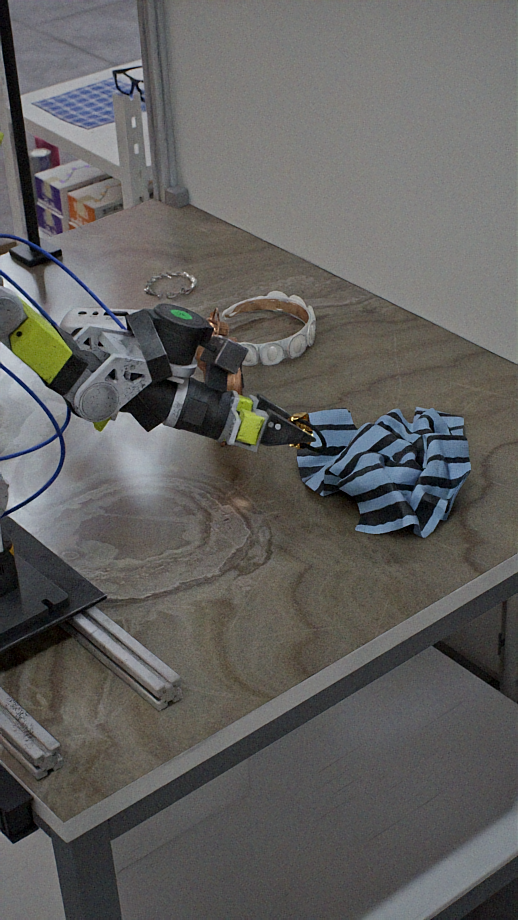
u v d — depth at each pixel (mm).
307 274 2361
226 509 1870
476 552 1778
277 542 1812
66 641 1684
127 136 2793
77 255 2452
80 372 1588
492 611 2545
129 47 5493
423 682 2369
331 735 2285
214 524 1847
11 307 1511
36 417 2062
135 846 2087
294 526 1836
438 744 2259
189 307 2292
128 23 5711
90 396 1598
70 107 3111
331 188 2281
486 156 2006
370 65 2111
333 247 2332
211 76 2405
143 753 1538
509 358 2122
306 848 2108
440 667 2395
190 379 1675
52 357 1567
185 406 1660
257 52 2293
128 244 2475
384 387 2082
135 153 2822
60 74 5302
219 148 2463
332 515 1850
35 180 3271
